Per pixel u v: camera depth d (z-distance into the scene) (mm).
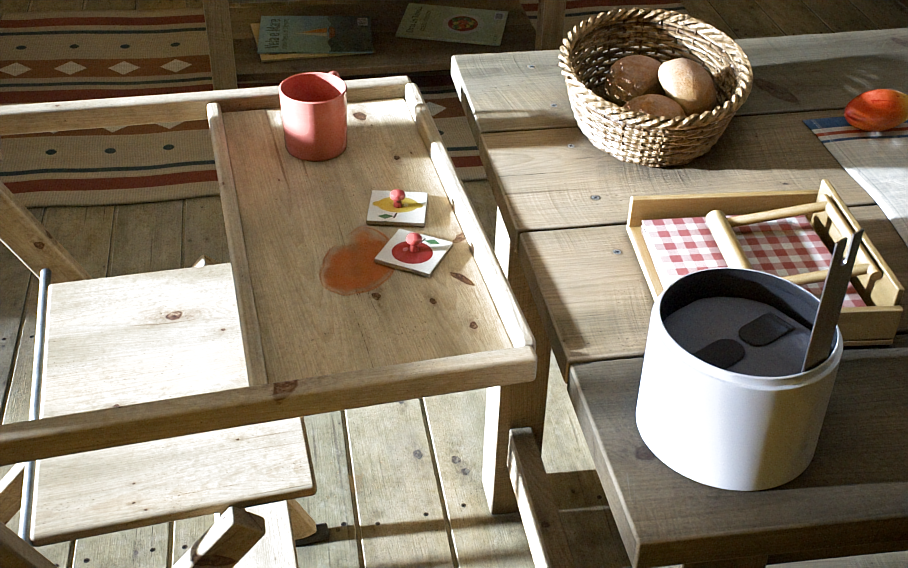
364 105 1374
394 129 1331
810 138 1333
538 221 1175
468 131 2813
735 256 1059
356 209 1193
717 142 1319
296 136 1249
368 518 1823
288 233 1153
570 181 1240
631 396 968
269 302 1063
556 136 1318
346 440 1964
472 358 979
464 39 2970
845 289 810
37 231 1352
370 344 1020
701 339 896
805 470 909
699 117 1202
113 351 1262
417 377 962
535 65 1462
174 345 1273
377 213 1176
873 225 1192
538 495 1624
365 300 1070
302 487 1114
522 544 1793
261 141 1297
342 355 1006
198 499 1097
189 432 932
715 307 930
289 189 1219
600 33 1407
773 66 1480
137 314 1314
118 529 1080
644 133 1214
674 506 873
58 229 2425
